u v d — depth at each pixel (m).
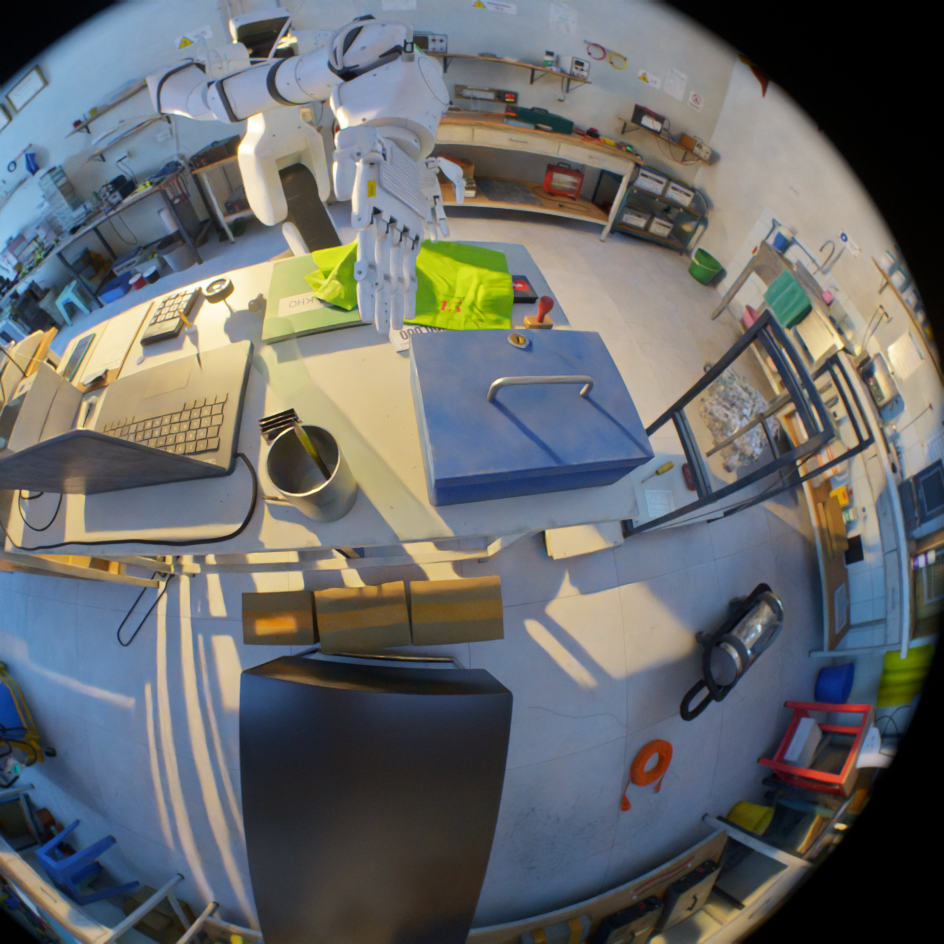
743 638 0.675
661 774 0.707
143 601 1.090
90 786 0.776
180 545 0.371
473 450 0.295
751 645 0.642
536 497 0.370
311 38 0.214
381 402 0.422
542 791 0.796
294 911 0.353
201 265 1.816
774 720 0.656
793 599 0.850
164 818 0.767
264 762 0.512
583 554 1.061
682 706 0.702
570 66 0.590
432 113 0.153
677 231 1.729
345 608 0.830
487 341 0.336
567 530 0.995
